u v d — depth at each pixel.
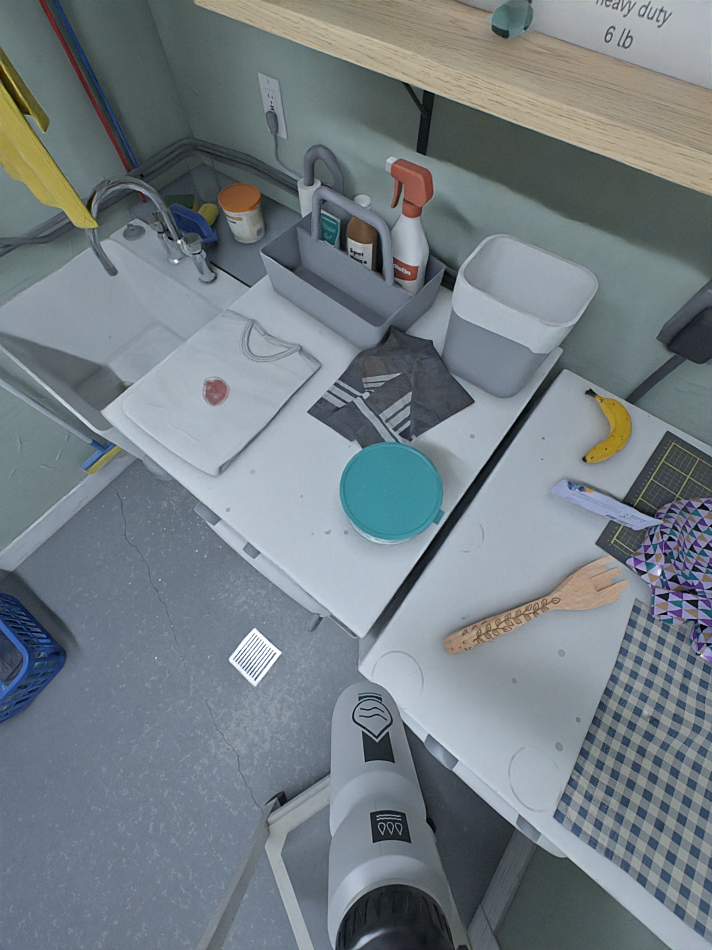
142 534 1.632
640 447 0.693
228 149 1.086
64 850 1.215
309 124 0.900
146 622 1.489
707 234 0.601
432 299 0.796
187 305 1.095
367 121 0.808
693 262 0.638
